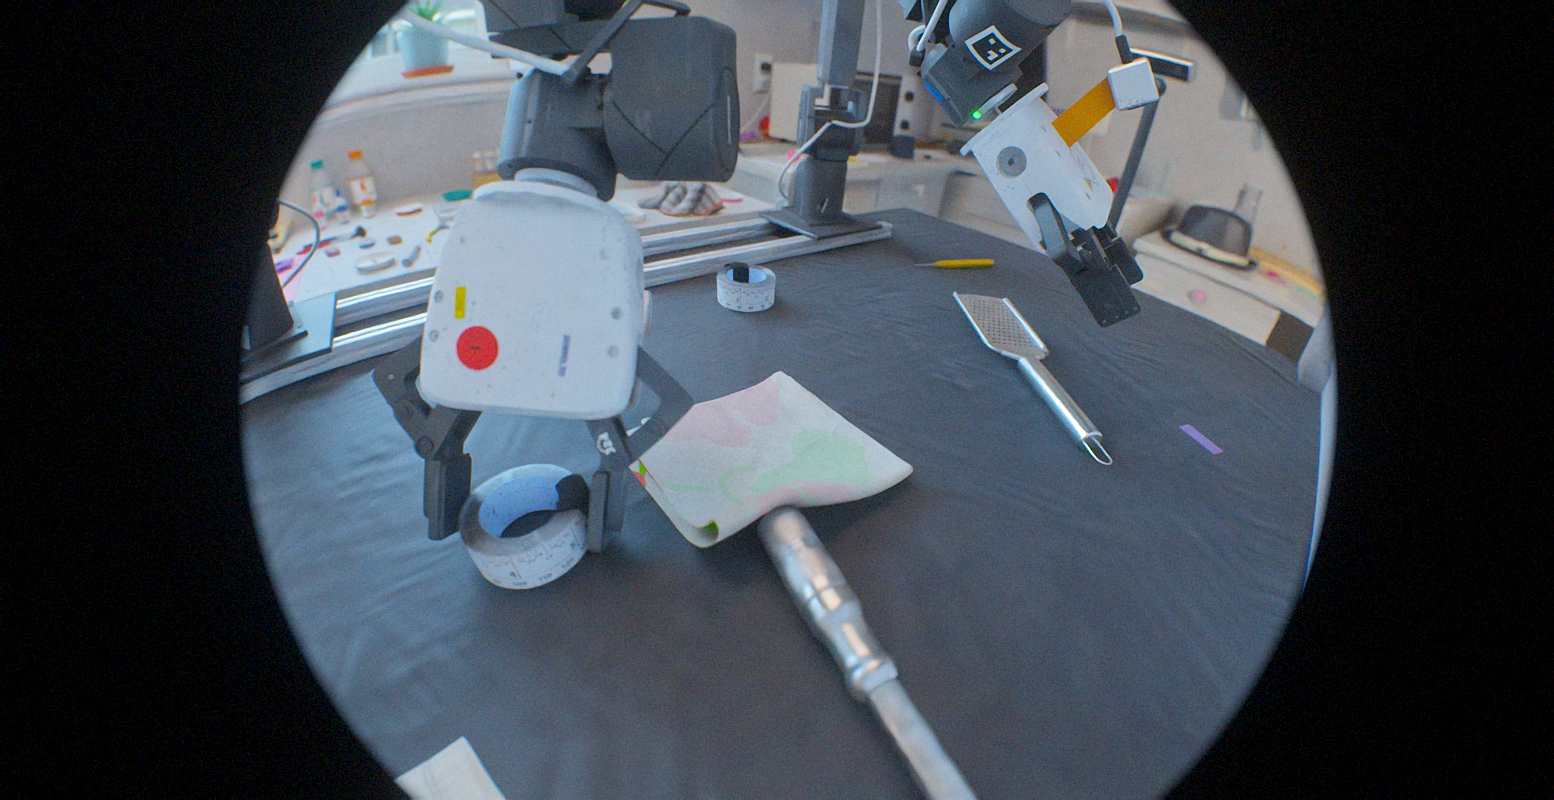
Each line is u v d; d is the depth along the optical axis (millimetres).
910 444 342
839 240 699
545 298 211
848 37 564
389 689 177
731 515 229
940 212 1631
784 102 1399
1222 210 1113
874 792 168
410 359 216
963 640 223
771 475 299
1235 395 438
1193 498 312
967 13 265
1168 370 468
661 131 206
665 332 452
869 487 281
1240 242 1040
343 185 934
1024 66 1424
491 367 209
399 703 173
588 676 197
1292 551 269
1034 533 281
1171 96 1383
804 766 175
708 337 450
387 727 163
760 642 217
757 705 194
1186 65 476
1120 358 480
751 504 236
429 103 972
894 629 226
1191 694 197
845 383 402
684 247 645
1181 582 253
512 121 207
